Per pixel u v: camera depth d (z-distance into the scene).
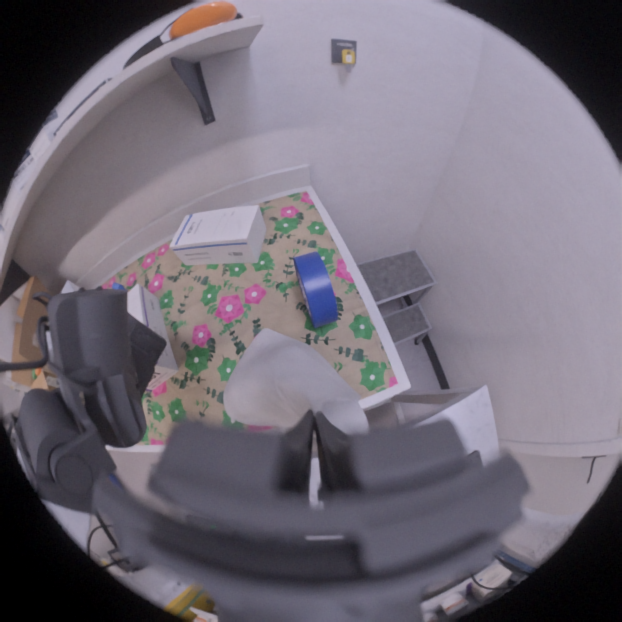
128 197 0.320
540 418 0.379
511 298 0.515
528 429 0.434
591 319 0.184
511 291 0.508
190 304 0.393
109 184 0.248
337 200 0.651
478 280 0.664
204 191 0.443
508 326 0.554
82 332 0.063
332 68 0.222
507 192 0.377
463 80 0.200
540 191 0.254
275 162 0.450
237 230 0.360
